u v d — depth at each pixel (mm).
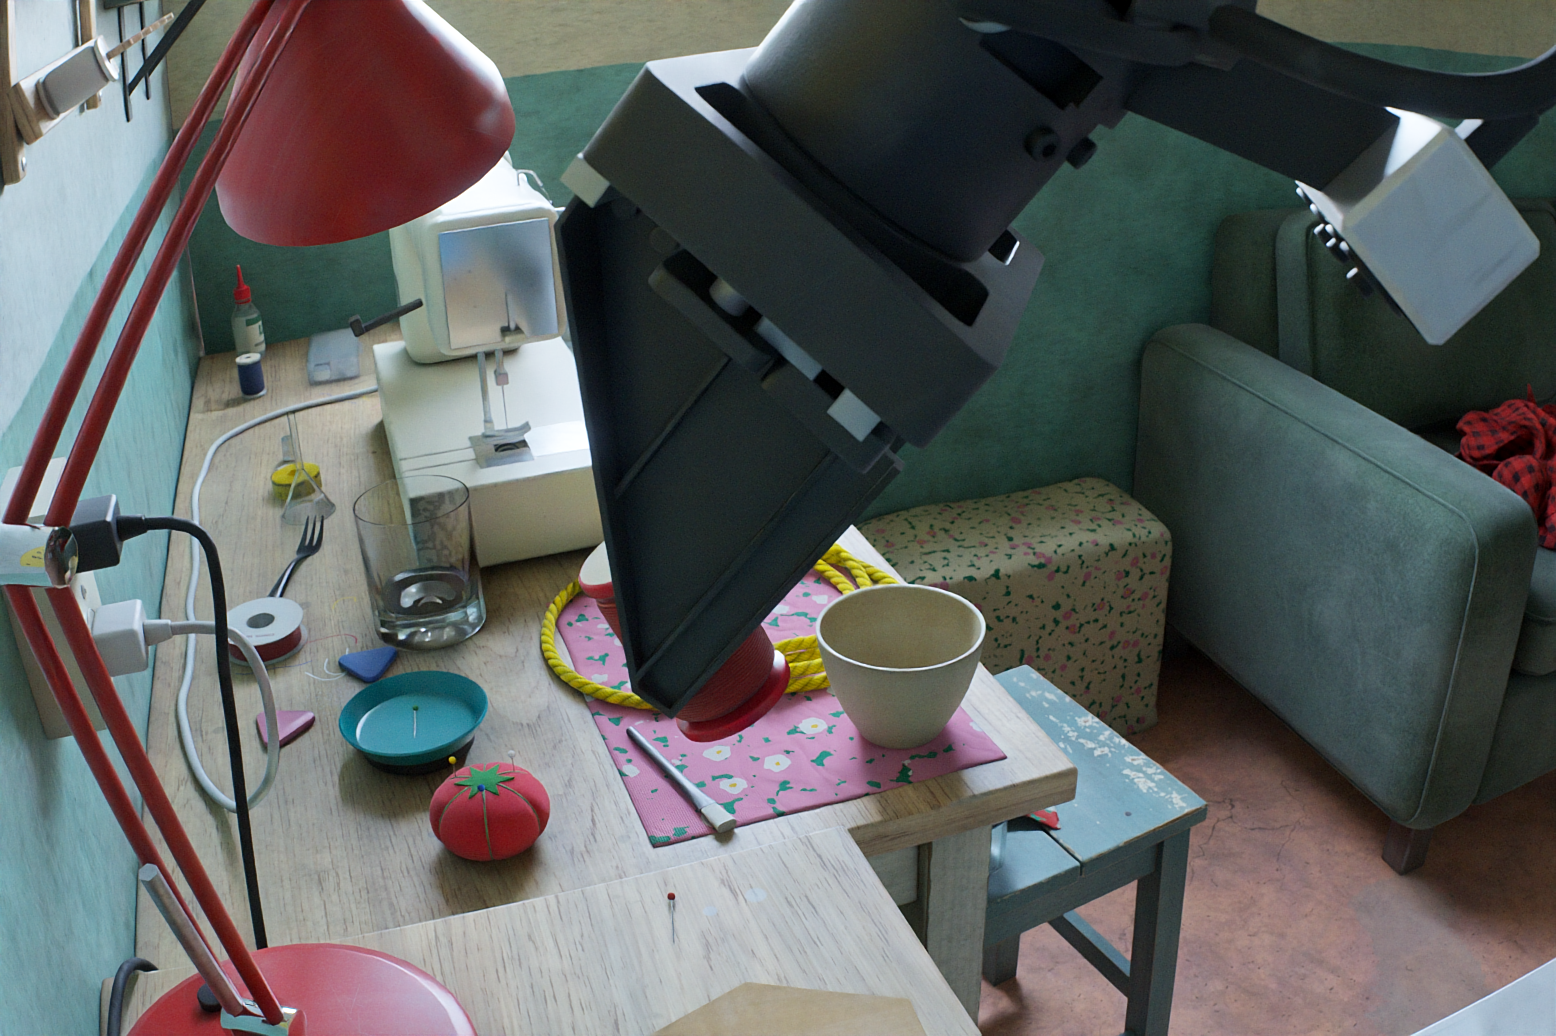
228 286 1621
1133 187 2021
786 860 655
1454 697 1565
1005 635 1936
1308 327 1941
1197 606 2062
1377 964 1612
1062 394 2128
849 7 218
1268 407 1833
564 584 1020
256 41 501
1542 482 1730
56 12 783
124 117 1110
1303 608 1810
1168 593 2139
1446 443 2044
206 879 433
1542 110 199
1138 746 2089
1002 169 226
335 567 1054
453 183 529
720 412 254
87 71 635
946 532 1990
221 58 457
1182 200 2062
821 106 222
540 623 968
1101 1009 1593
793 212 206
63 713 386
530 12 1620
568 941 605
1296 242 1915
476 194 997
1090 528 1978
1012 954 1629
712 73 226
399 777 804
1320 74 189
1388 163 193
